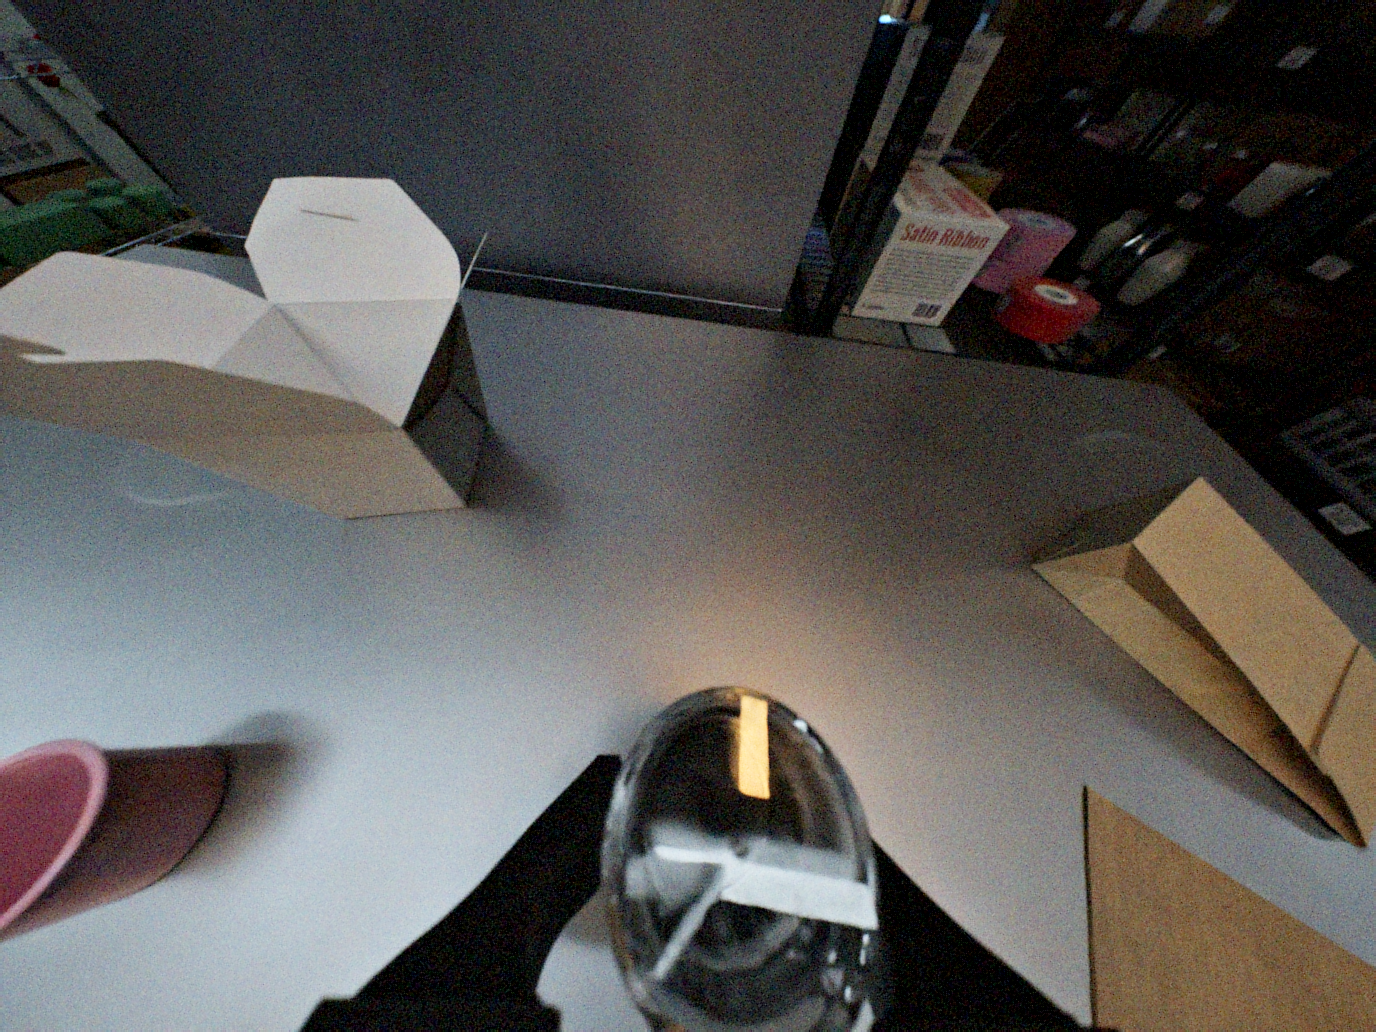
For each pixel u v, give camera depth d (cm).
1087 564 19.7
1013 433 29.0
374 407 24.0
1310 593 18.5
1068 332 40.2
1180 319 33.3
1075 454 28.0
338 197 17.9
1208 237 144.0
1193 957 12.9
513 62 26.1
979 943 7.6
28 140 113.2
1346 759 15.3
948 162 60.1
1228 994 12.4
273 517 20.7
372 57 27.0
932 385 32.0
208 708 15.4
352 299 19.3
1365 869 14.7
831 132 26.7
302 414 12.1
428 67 27.0
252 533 20.1
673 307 39.6
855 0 21.9
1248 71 156.4
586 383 29.3
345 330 20.3
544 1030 5.7
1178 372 135.5
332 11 25.4
